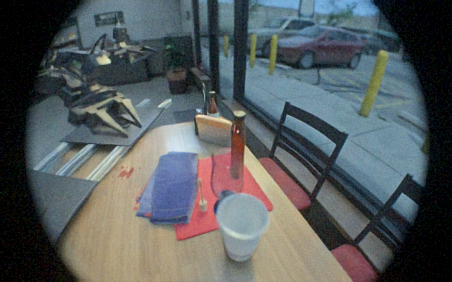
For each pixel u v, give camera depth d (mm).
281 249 381
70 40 3465
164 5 4148
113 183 546
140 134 735
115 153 631
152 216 431
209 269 347
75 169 591
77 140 695
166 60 3621
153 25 4310
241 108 1811
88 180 504
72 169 578
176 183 512
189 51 3684
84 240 381
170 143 742
